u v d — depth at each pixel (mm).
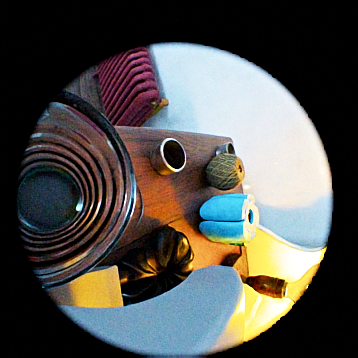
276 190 507
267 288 223
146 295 142
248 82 458
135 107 700
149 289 148
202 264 245
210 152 288
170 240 175
